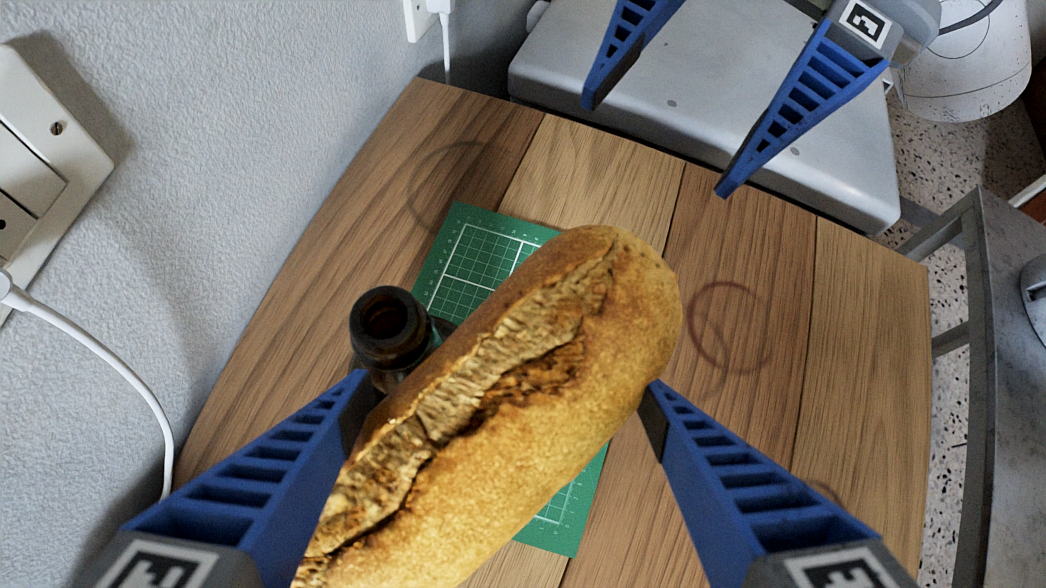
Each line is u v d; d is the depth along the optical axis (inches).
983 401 19.94
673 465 4.55
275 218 14.38
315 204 16.39
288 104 12.79
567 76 21.01
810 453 13.41
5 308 6.33
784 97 5.33
